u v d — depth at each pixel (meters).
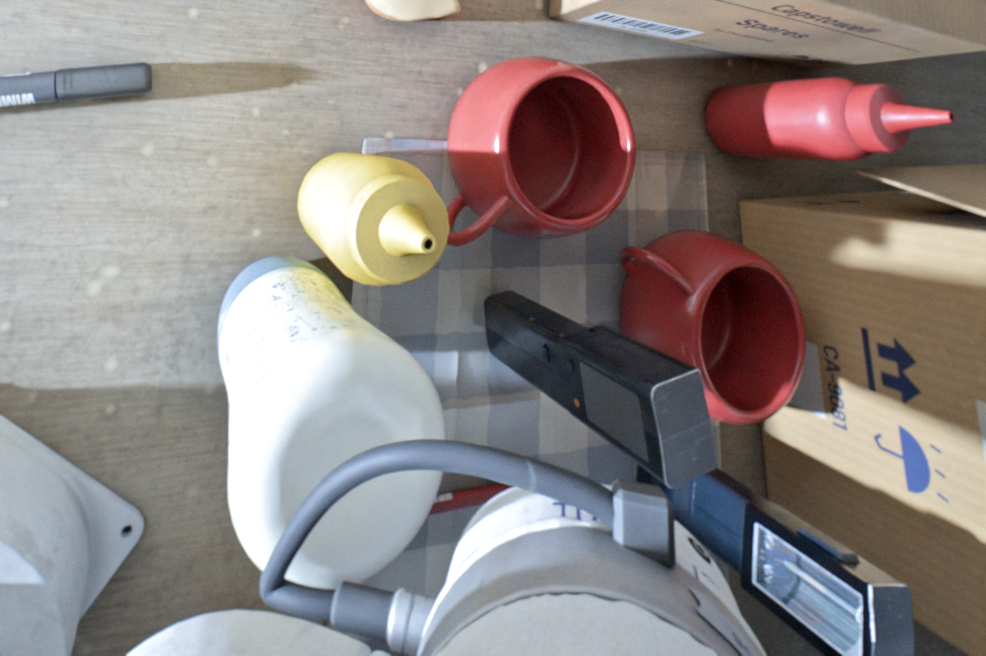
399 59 0.433
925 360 0.386
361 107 0.417
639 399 0.276
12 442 0.307
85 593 0.309
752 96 0.488
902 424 0.396
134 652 0.093
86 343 0.334
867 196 0.549
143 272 0.350
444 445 0.139
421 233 0.243
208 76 0.383
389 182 0.275
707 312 0.484
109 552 0.316
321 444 0.189
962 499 0.363
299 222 0.387
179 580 0.330
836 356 0.438
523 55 0.473
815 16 0.429
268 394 0.192
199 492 0.340
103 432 0.329
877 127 0.406
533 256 0.442
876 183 0.596
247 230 0.375
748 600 0.457
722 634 0.111
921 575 0.380
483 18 0.465
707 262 0.419
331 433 0.191
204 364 0.353
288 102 0.399
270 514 0.180
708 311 0.485
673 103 0.519
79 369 0.331
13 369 0.320
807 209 0.468
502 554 0.128
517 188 0.366
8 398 0.317
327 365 0.196
